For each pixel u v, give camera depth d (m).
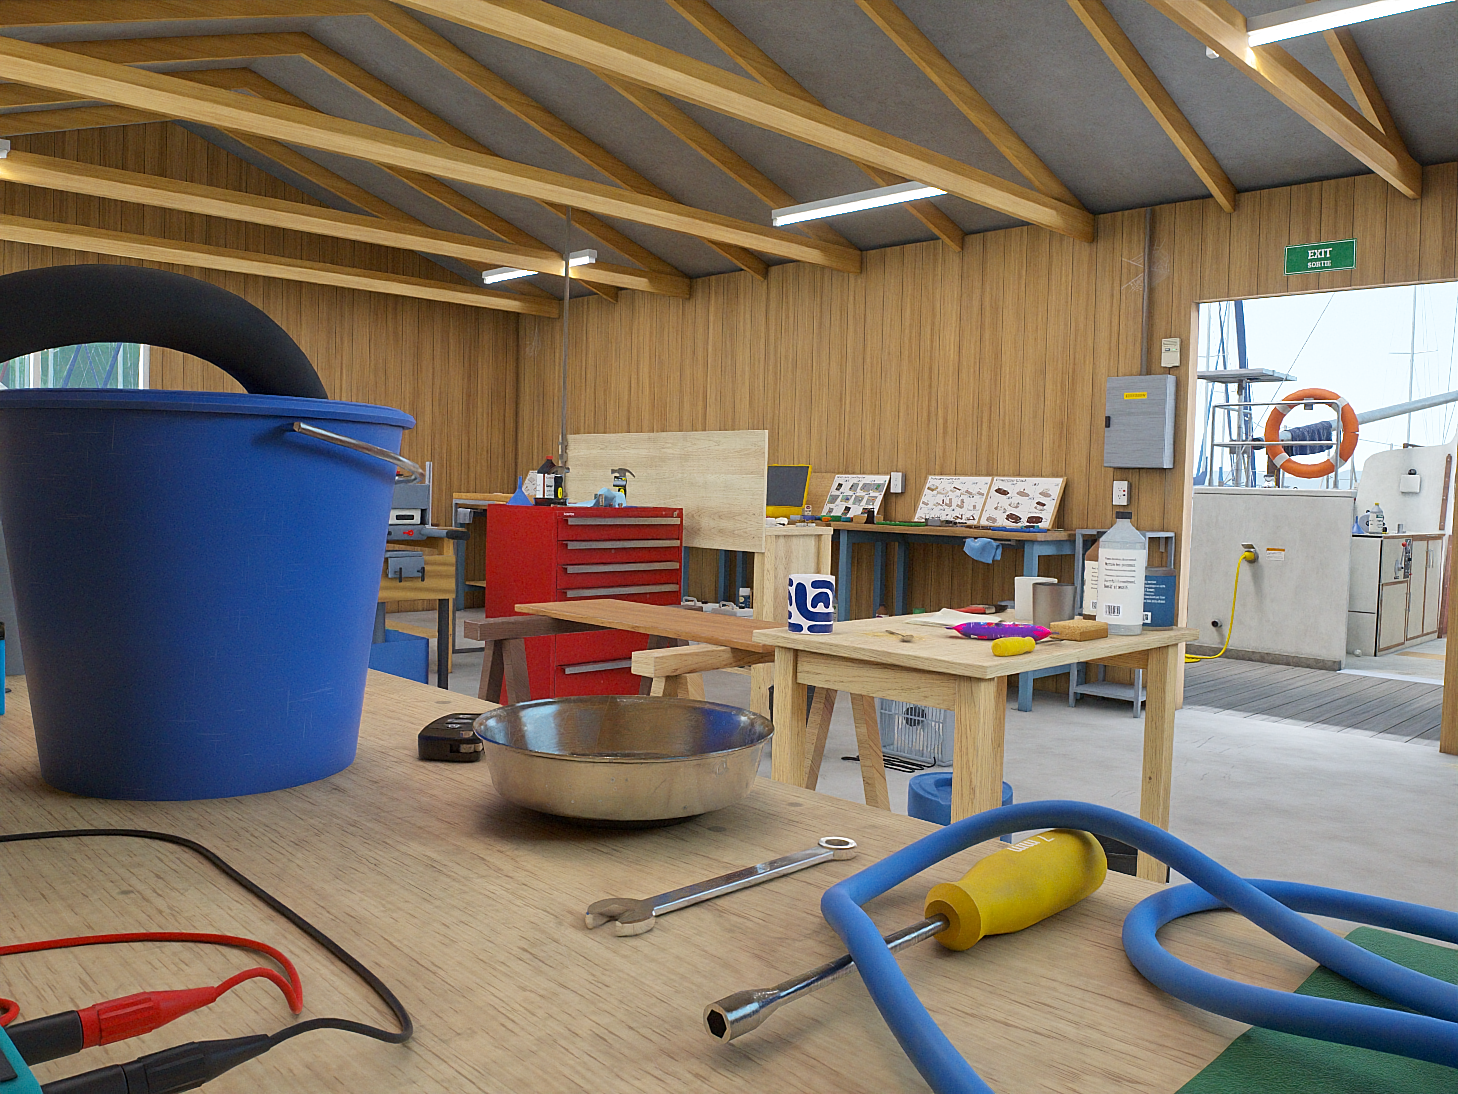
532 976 0.369
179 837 0.489
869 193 5.599
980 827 0.460
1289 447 8.814
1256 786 4.209
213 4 5.048
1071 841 0.443
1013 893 0.407
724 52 5.407
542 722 0.620
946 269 6.626
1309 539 7.355
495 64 6.009
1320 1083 0.301
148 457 0.523
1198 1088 0.300
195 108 4.250
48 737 0.562
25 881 0.435
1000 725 2.584
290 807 0.550
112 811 0.532
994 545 5.618
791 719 2.078
